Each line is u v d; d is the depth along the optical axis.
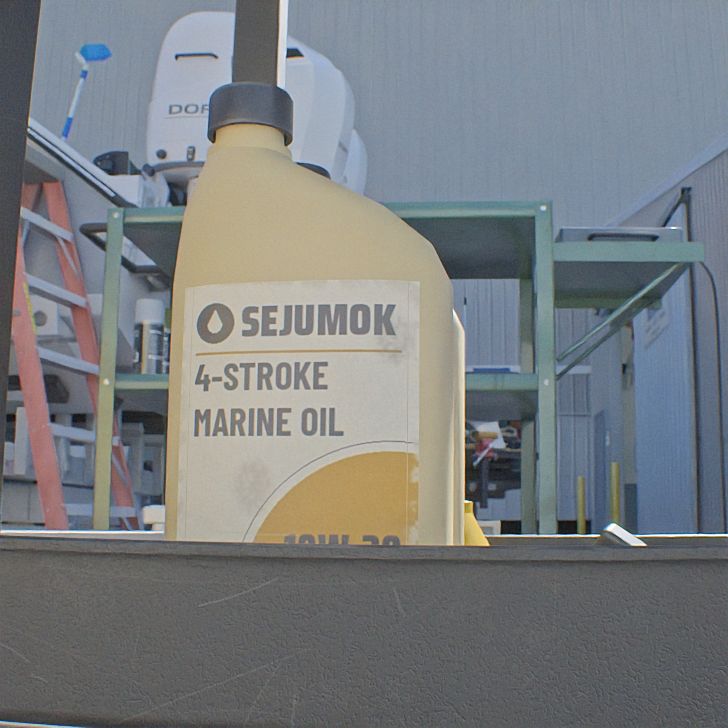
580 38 18.415
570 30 18.456
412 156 18.360
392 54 18.689
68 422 5.360
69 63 19.274
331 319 0.374
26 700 0.311
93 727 0.313
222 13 4.600
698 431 9.606
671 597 0.298
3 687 0.312
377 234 0.380
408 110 18.498
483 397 2.159
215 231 0.391
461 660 0.301
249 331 0.379
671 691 0.294
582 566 0.302
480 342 17.755
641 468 12.004
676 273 2.308
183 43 4.573
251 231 0.386
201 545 0.307
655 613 0.298
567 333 17.641
